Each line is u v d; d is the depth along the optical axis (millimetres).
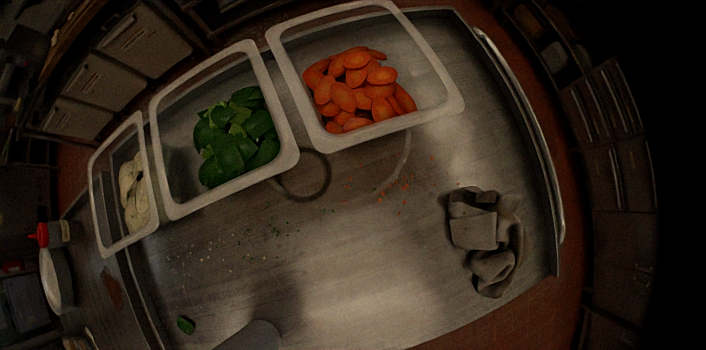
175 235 349
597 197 482
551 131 753
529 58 716
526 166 217
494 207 211
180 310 356
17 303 1634
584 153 524
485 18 775
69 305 460
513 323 900
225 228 326
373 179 278
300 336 310
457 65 234
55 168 1803
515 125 216
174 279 354
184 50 1106
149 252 366
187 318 354
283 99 298
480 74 224
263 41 1171
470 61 226
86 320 474
